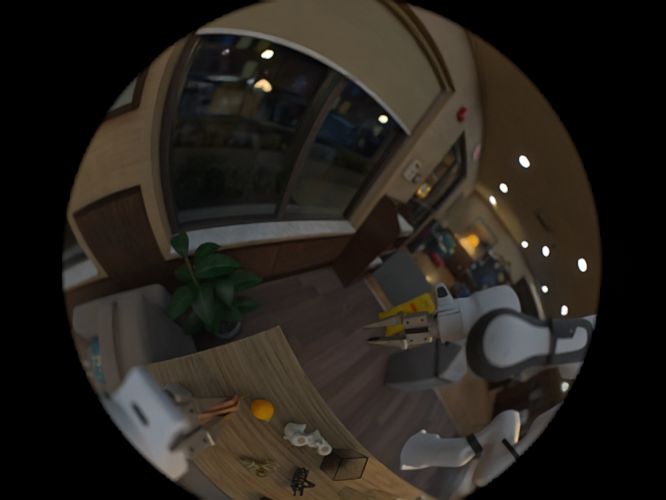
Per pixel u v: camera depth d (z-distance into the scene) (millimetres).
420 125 696
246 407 204
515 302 127
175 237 316
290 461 136
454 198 2568
